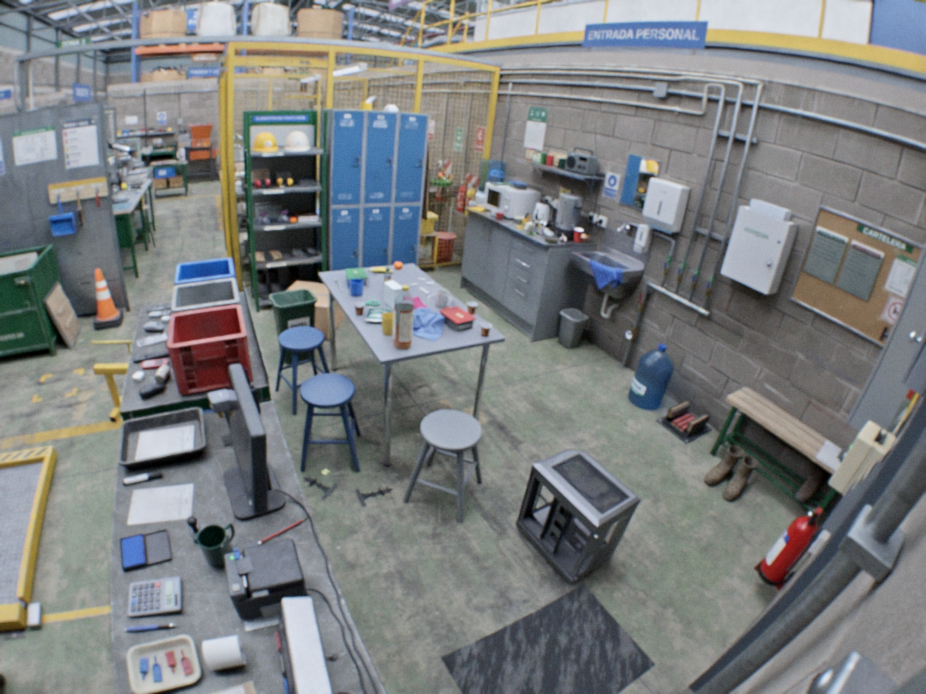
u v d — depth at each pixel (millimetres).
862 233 1945
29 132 2560
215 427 1488
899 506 169
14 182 2652
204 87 9169
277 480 1321
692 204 2955
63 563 1503
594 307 4003
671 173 3053
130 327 3459
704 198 2858
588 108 3618
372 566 1883
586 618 1716
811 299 2294
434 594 1791
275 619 914
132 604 838
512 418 2986
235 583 873
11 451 1968
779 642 233
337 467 2414
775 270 2359
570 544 1990
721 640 1588
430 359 3557
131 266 4330
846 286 2080
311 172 3996
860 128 1802
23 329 2674
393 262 4377
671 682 1432
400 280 2970
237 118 9943
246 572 894
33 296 2629
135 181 5343
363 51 3779
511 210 4203
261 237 4036
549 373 3548
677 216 2989
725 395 2947
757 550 2047
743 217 2484
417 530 2099
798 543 1583
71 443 2166
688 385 3225
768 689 221
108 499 1900
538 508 2196
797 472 2478
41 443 2097
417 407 2990
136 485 1185
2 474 1759
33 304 2650
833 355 2219
